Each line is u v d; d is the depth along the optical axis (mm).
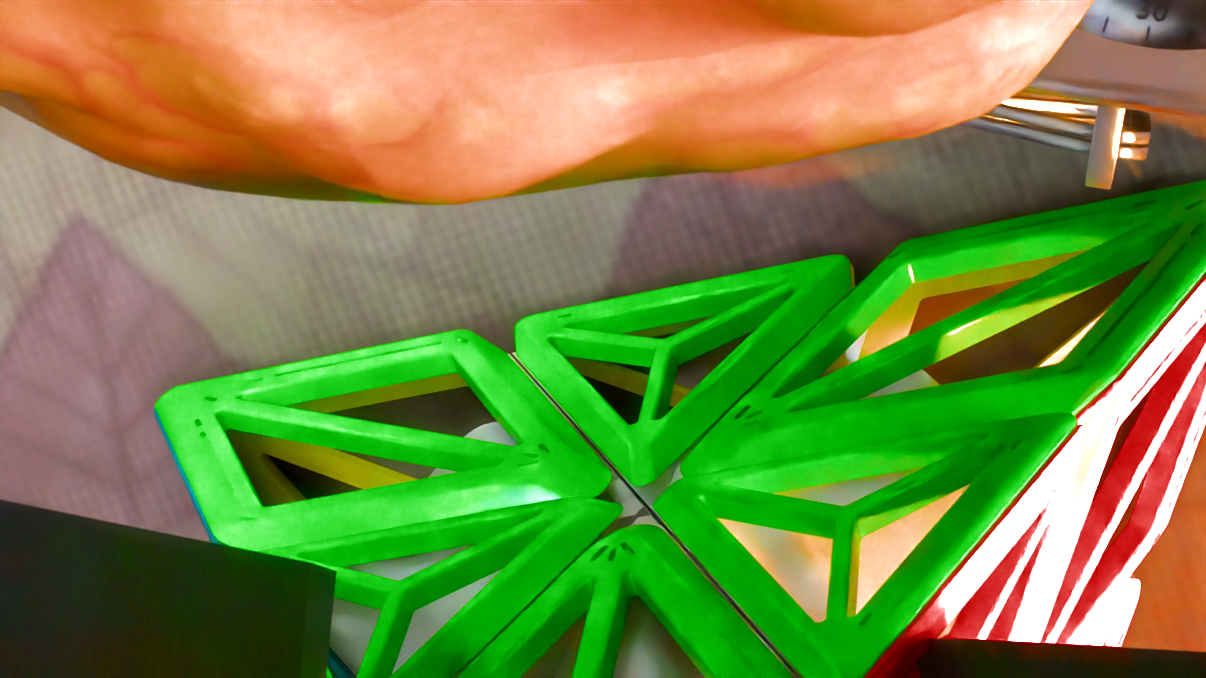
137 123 60
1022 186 166
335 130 60
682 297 169
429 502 154
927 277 163
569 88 60
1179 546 168
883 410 146
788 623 129
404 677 136
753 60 60
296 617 115
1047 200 165
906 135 67
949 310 169
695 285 170
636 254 174
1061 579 146
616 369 173
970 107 66
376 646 139
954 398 144
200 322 184
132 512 189
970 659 116
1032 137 118
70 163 184
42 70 58
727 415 151
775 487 144
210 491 165
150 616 91
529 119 60
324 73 57
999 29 63
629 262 174
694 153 67
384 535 151
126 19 56
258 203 181
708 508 144
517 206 176
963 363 169
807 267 167
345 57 57
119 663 88
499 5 56
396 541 151
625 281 175
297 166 63
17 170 186
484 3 55
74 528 81
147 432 188
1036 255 161
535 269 176
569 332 169
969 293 168
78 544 82
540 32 57
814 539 146
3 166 186
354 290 180
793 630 128
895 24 53
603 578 138
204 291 184
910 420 145
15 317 188
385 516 155
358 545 152
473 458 158
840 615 127
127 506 189
